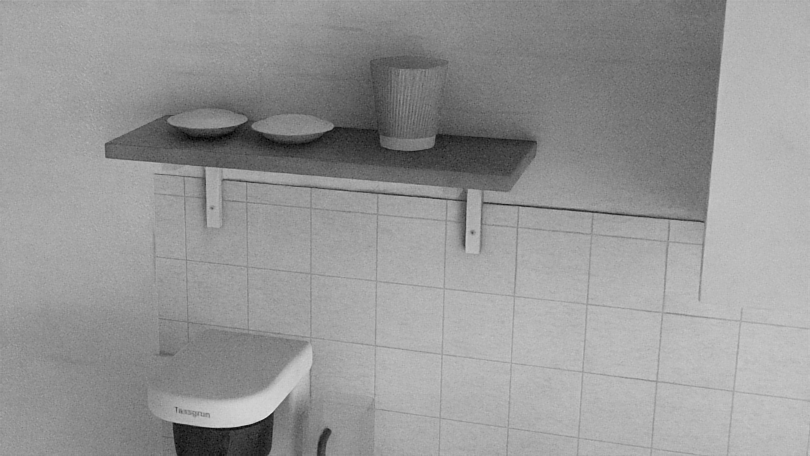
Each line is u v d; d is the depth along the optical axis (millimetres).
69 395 2151
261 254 1956
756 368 1752
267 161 1700
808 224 1367
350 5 1815
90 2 1948
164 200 1987
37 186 2065
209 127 1773
